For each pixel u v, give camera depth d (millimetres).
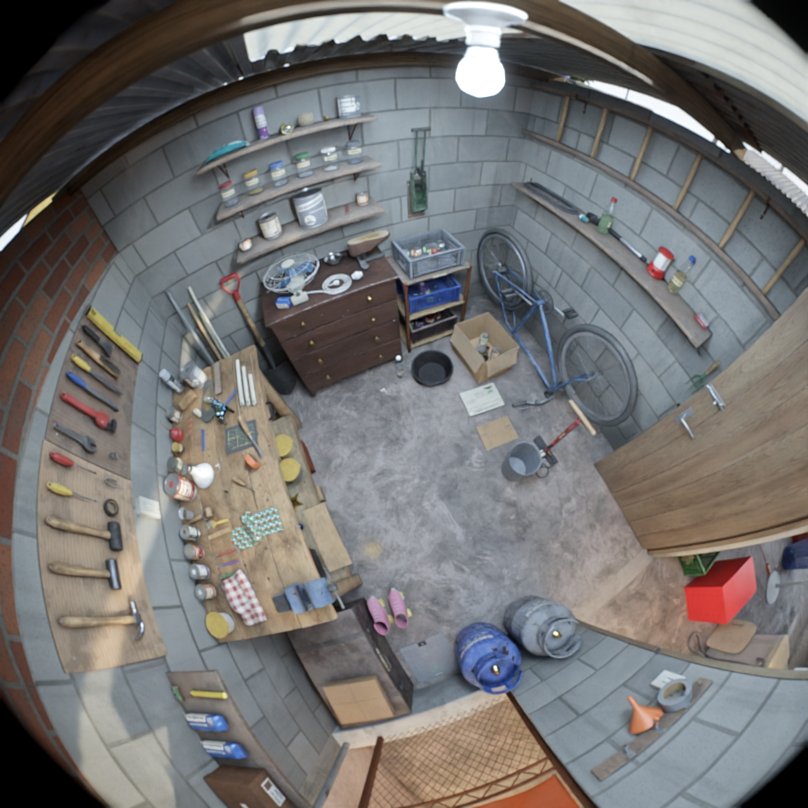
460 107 1123
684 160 649
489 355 2436
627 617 1403
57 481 377
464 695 1022
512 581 1630
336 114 960
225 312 1668
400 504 1890
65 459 421
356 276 1568
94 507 503
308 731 739
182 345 1568
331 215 1395
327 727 873
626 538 1702
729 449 857
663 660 532
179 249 1136
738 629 912
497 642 1078
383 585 1632
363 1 101
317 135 1026
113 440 712
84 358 617
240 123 775
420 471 1997
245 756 287
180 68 202
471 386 2306
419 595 1602
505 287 2614
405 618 1466
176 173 794
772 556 1306
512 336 2548
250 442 1177
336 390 2291
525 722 677
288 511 1048
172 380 1218
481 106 1139
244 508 1041
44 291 390
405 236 1871
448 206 1775
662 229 987
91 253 661
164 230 991
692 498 1132
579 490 1904
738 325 800
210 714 353
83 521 431
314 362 1910
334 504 1881
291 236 1306
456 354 2438
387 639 1450
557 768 336
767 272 552
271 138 835
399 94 964
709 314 944
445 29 413
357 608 1327
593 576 1596
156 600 588
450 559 1716
